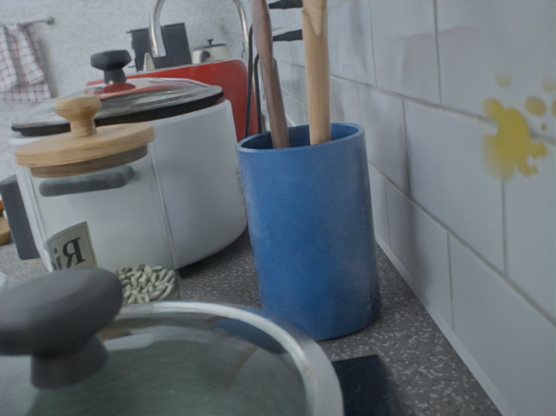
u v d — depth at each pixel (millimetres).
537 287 231
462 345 337
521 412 266
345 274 361
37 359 159
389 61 403
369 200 372
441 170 327
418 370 327
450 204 321
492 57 239
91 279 163
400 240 454
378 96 452
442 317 371
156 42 1122
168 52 2011
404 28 356
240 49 2259
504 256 258
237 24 2231
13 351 145
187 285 497
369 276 376
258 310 229
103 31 2205
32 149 327
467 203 294
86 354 162
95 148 318
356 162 352
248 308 231
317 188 341
